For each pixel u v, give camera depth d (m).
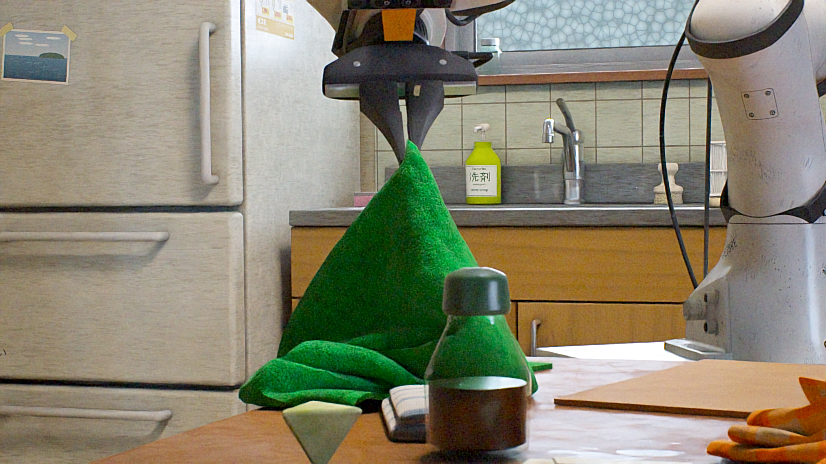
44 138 3.182
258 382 1.153
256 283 3.157
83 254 3.163
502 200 3.589
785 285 1.654
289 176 3.304
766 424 0.919
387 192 1.230
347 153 3.599
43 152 3.184
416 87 1.293
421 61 1.313
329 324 1.253
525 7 3.687
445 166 3.630
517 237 3.035
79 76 3.152
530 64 3.675
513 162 3.597
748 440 0.902
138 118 3.114
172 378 3.111
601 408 1.135
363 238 1.235
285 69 3.284
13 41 3.196
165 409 3.118
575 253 3.000
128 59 3.116
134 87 3.114
